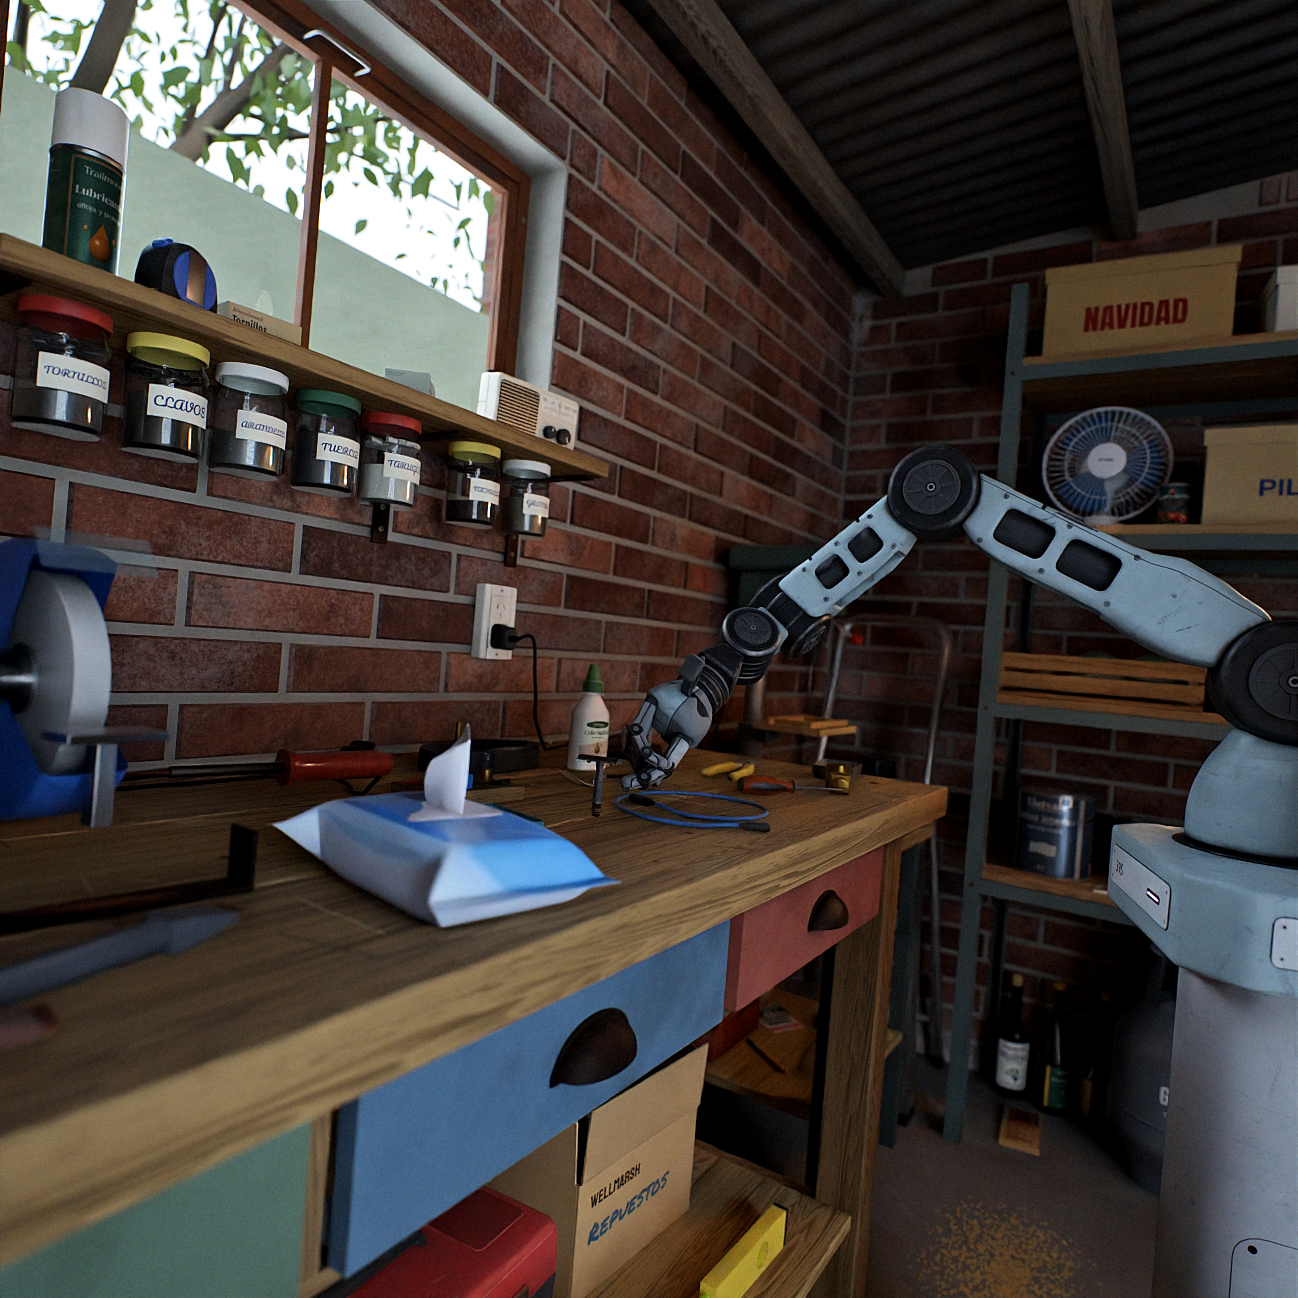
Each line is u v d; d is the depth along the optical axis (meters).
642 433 1.675
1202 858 0.790
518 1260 0.888
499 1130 0.582
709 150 1.801
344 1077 0.401
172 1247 0.394
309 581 1.078
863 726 2.503
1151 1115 1.769
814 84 1.748
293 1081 0.378
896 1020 1.897
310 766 0.779
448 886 0.489
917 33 1.619
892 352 2.503
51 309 0.706
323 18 1.124
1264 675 0.806
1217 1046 0.811
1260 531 1.682
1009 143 1.921
